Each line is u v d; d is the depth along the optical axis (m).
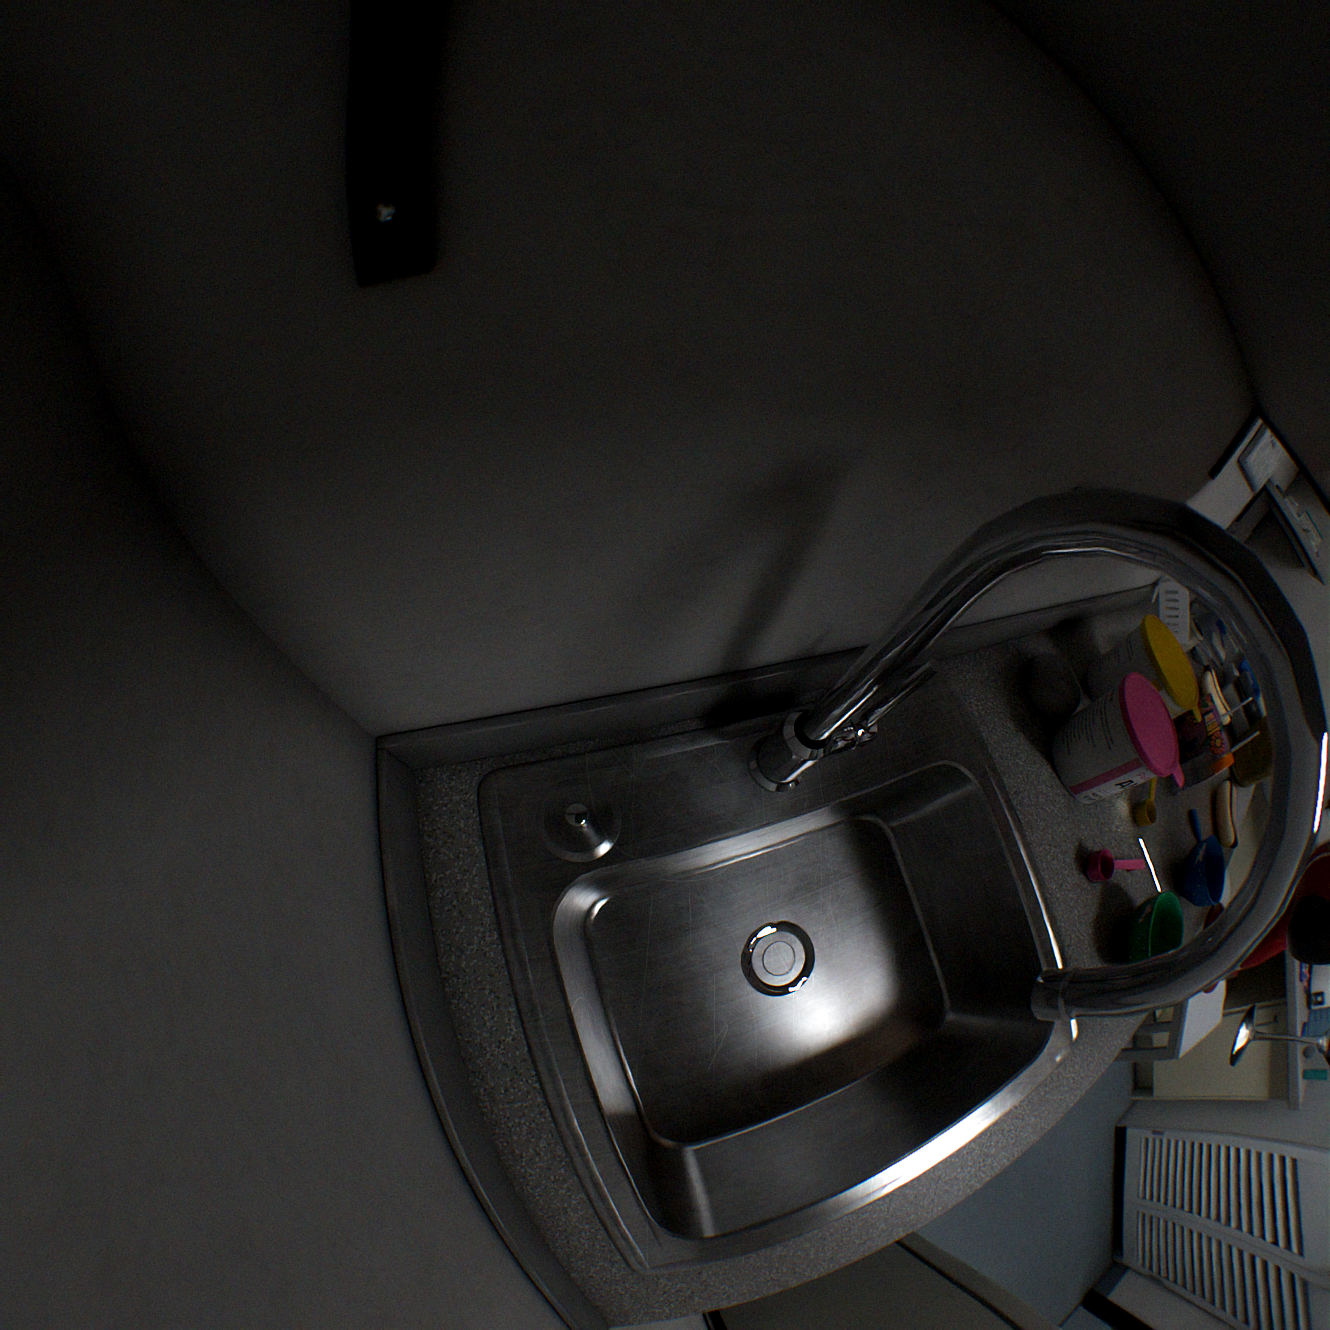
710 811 0.357
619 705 0.332
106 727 0.059
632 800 0.352
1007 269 0.109
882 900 0.492
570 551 0.197
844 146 0.071
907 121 0.060
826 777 0.387
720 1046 0.384
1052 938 0.321
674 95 0.055
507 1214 0.132
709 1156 0.290
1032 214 0.084
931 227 0.096
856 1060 0.383
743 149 0.073
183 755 0.098
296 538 0.136
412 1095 0.156
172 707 0.096
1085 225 0.080
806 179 0.082
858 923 0.474
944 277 0.114
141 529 0.079
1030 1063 0.249
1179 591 0.568
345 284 0.074
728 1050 0.382
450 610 0.204
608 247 0.093
